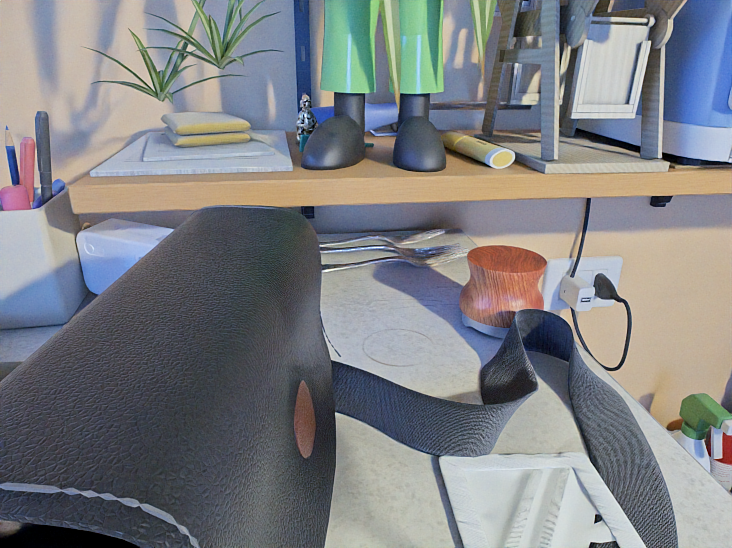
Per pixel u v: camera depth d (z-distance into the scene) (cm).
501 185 40.4
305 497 19.3
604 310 79.7
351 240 62.6
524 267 41.0
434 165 40.8
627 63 40.5
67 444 10.6
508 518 25.8
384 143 53.7
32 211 39.8
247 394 13.8
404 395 29.5
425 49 41.7
